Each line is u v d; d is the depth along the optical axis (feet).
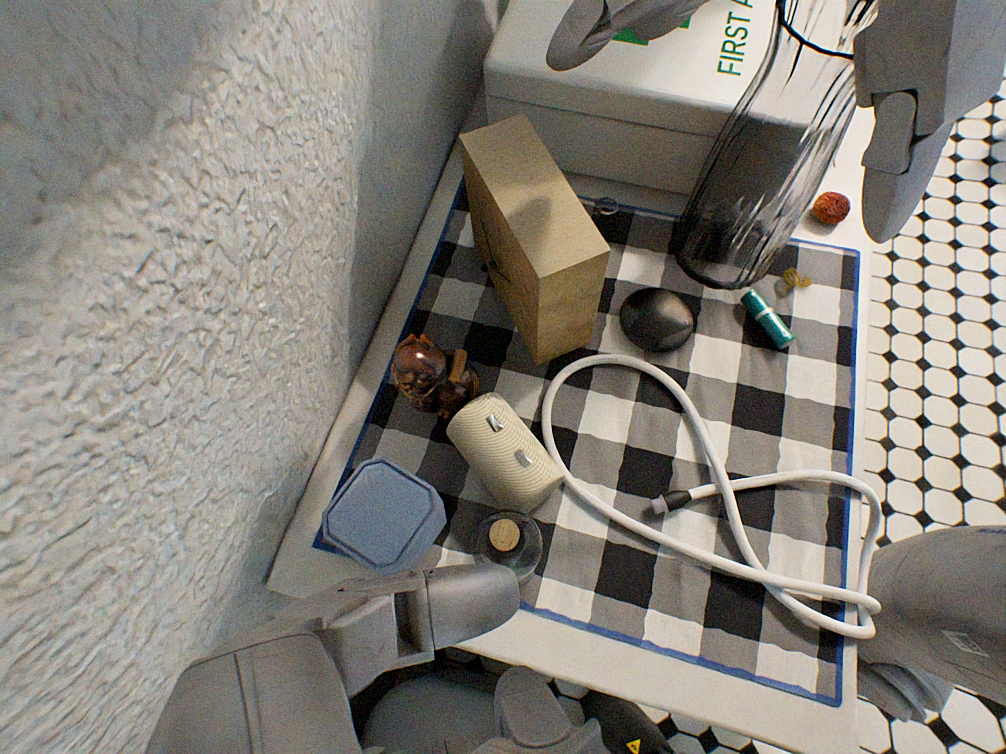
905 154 0.650
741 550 1.247
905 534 3.227
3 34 0.563
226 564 1.112
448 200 1.681
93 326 0.694
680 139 1.499
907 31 0.599
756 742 2.838
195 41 0.741
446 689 2.145
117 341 0.733
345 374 1.423
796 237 1.604
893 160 0.659
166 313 0.803
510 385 1.434
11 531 0.670
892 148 0.654
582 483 1.329
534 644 1.198
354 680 0.535
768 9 1.525
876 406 3.539
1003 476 3.354
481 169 1.204
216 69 0.784
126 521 0.825
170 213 0.766
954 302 3.827
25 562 0.698
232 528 1.102
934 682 1.803
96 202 0.659
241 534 1.139
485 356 1.468
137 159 0.697
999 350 3.679
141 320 0.763
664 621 1.208
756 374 1.434
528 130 1.246
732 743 2.837
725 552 1.263
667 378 1.409
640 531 1.263
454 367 1.287
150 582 0.909
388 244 1.486
